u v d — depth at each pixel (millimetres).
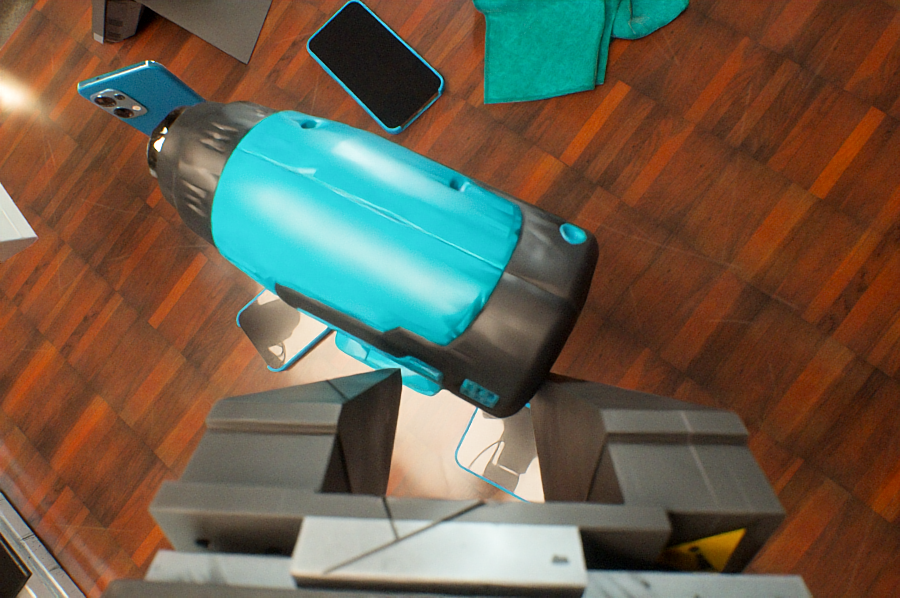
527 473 394
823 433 364
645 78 426
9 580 431
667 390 390
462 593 65
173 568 70
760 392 377
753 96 406
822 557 354
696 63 419
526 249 135
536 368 133
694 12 425
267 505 72
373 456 124
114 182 521
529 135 439
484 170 443
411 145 460
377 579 63
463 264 134
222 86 510
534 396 166
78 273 515
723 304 390
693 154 409
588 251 140
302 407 90
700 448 82
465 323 135
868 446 357
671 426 84
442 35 469
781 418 371
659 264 403
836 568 351
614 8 420
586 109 432
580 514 70
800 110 397
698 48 420
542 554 65
